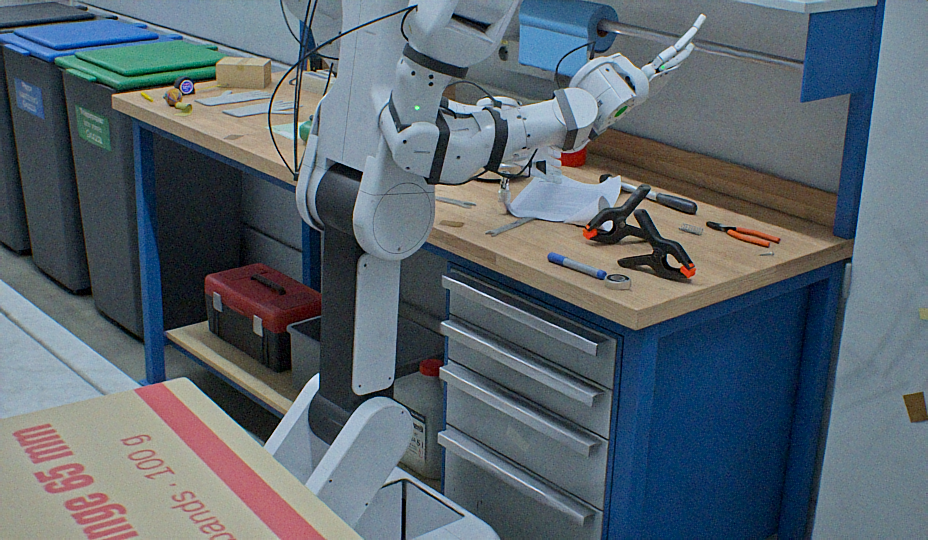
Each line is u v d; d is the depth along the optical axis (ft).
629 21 10.024
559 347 8.141
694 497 8.716
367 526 8.831
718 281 7.827
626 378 7.753
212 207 13.861
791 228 8.854
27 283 15.448
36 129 14.667
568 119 7.169
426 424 10.103
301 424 8.004
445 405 9.193
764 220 9.002
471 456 8.882
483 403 8.845
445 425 9.244
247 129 10.882
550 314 8.134
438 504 8.690
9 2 19.367
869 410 7.266
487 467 8.770
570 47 9.416
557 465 8.385
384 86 7.212
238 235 14.222
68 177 14.489
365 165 7.206
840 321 9.087
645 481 8.283
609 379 7.854
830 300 8.863
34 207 15.314
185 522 0.843
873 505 7.369
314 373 11.390
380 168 7.143
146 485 0.886
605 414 7.943
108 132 13.141
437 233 8.609
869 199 6.994
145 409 0.994
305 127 10.401
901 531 7.254
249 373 11.966
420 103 6.801
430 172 6.983
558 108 7.197
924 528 7.130
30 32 14.693
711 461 8.727
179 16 15.390
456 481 9.267
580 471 8.225
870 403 7.251
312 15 7.518
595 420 8.023
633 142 10.153
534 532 8.706
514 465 8.720
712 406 8.546
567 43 9.431
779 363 8.947
